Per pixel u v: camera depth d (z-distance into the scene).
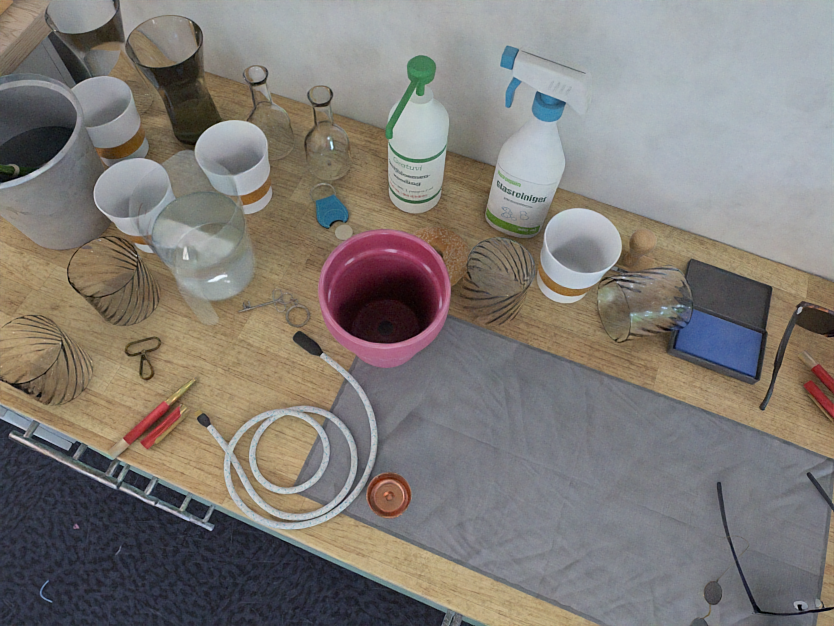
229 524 1.469
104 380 0.729
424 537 0.659
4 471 1.511
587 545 0.658
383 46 0.770
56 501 1.483
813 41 0.559
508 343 0.757
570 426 0.714
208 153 0.790
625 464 0.696
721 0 0.562
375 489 0.663
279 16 0.794
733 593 0.639
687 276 0.794
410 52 0.762
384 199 0.847
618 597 0.636
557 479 0.687
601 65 0.672
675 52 0.624
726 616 0.629
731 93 0.638
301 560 1.438
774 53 0.584
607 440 0.707
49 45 0.988
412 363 0.744
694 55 0.619
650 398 0.730
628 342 0.762
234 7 0.811
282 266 0.799
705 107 0.665
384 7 0.719
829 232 0.742
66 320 0.761
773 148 0.674
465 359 0.747
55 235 0.766
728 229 0.805
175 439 0.700
